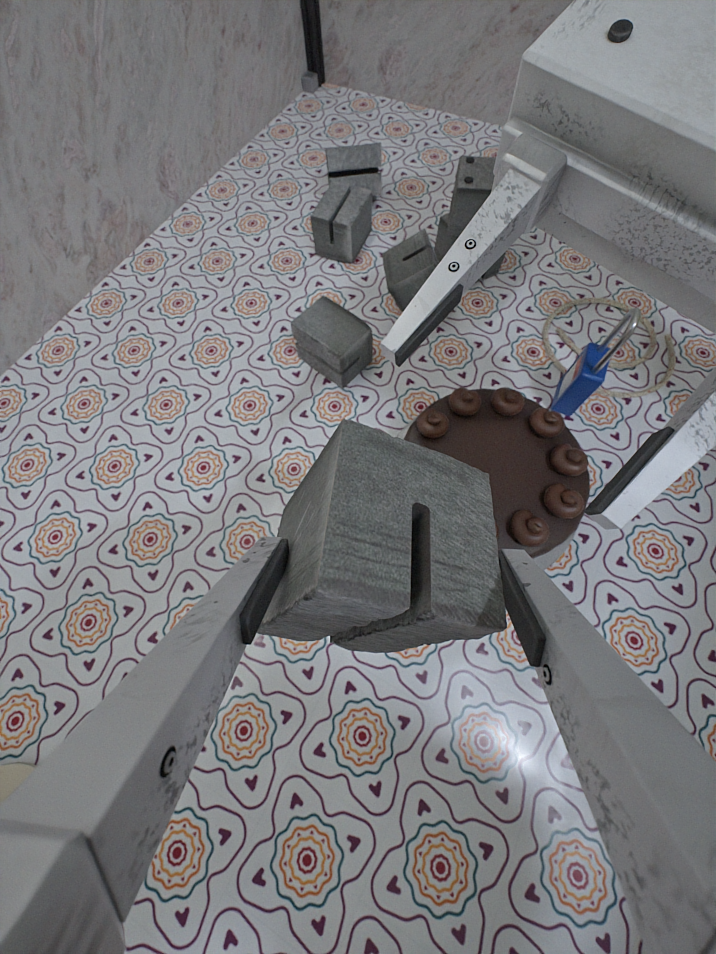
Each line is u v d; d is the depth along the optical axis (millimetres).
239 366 380
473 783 245
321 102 566
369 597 75
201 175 488
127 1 345
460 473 105
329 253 427
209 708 65
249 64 480
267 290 420
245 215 470
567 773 246
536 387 360
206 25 414
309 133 535
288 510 132
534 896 223
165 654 63
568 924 218
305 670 273
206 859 234
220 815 242
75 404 368
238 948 219
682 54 101
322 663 275
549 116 117
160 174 440
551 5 419
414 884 227
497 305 401
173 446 347
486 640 277
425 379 368
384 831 237
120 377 379
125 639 285
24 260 360
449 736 255
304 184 491
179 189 469
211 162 492
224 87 464
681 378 359
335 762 251
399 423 350
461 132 525
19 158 326
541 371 367
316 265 433
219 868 232
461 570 88
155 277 433
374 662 274
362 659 275
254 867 232
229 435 350
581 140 116
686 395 352
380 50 523
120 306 417
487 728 256
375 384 367
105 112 367
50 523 322
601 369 299
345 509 83
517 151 118
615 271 141
